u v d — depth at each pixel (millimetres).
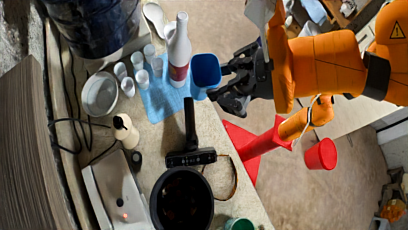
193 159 526
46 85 505
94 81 571
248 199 580
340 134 1391
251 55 302
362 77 141
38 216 92
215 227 532
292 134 747
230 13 2081
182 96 660
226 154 620
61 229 97
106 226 398
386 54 119
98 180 435
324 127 1564
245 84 274
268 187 1467
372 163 1802
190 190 520
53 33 600
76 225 393
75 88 589
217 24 1973
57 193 112
